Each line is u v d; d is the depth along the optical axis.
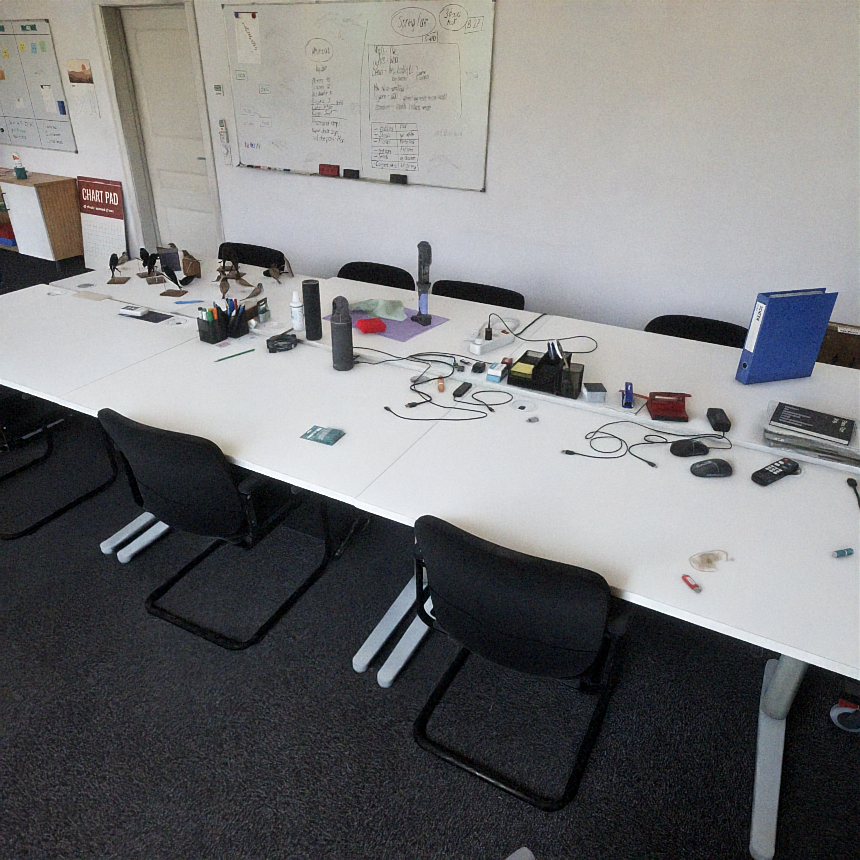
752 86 3.153
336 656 2.191
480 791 1.793
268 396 2.244
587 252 3.882
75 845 1.654
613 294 3.909
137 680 2.094
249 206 5.025
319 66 4.221
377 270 3.388
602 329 2.794
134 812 1.729
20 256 6.457
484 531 1.607
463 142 3.957
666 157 3.464
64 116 5.611
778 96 3.119
